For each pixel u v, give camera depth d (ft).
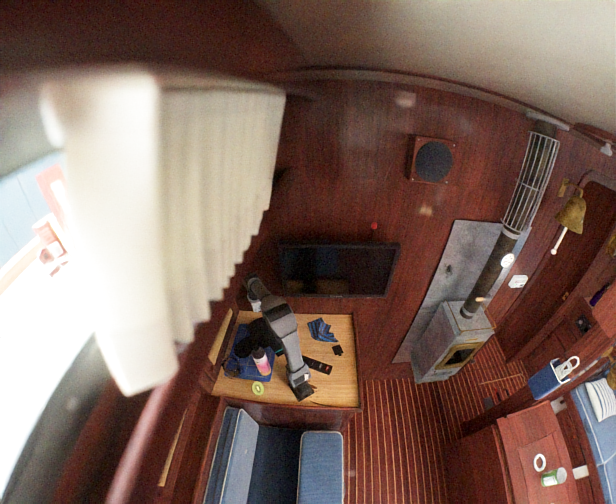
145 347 0.473
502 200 2.213
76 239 0.297
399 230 2.688
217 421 2.379
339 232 2.793
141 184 0.338
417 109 1.797
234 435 2.466
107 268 0.352
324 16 0.416
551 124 1.132
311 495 2.146
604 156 1.323
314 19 0.437
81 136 0.247
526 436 1.914
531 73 0.430
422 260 2.939
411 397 4.962
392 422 4.520
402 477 3.405
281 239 2.932
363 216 2.623
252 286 2.694
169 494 1.462
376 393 5.202
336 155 2.209
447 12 0.278
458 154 1.998
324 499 2.087
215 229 0.671
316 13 0.397
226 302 1.022
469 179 2.145
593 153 1.392
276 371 3.000
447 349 2.905
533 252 2.599
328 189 2.457
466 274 2.954
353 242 2.495
